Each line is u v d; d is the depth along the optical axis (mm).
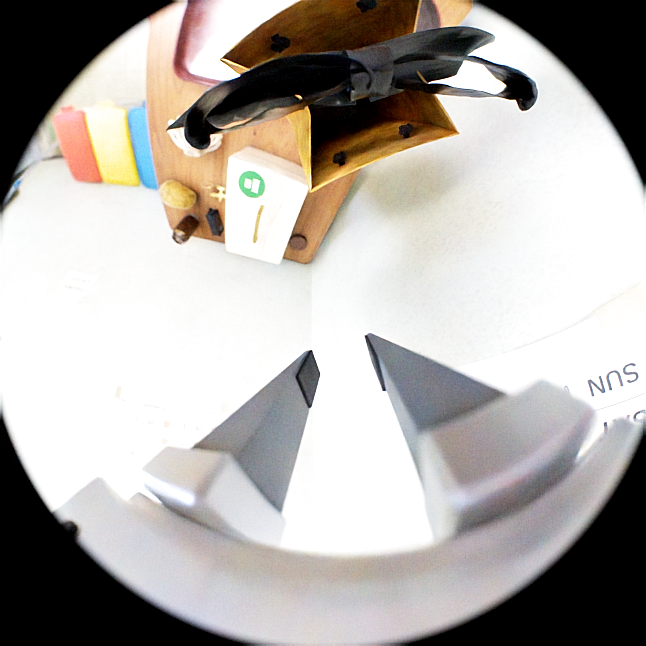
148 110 139
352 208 412
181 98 149
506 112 71
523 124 61
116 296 297
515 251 93
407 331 195
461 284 139
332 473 270
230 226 341
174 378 307
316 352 473
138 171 378
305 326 544
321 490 290
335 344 371
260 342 452
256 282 537
